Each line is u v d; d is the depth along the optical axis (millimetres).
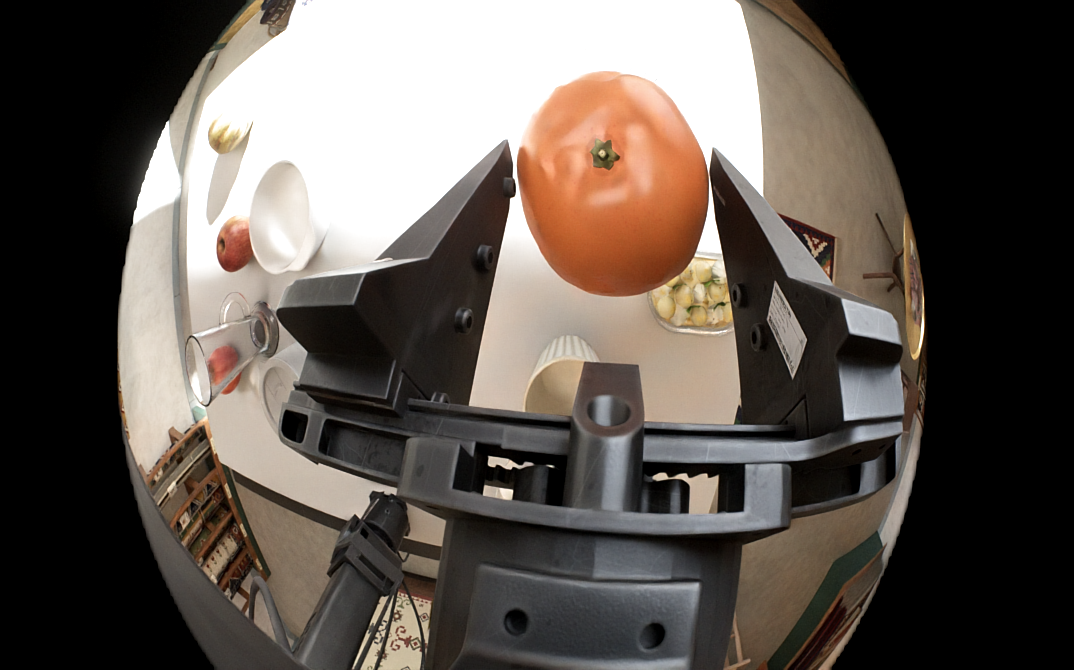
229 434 498
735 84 273
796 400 60
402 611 1317
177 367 1358
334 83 319
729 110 285
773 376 73
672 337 364
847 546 1311
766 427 61
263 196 325
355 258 378
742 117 284
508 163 116
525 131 110
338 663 226
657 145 90
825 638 1033
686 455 52
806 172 875
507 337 384
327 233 373
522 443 59
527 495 59
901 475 1058
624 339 370
